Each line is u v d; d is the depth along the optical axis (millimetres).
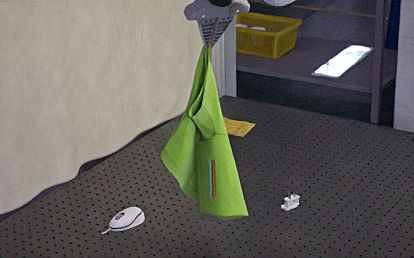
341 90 5362
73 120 2460
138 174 2496
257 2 7149
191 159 2037
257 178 2460
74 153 2473
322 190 2388
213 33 1876
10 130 2250
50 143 2399
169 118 2846
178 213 2288
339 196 2355
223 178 1973
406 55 4384
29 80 2288
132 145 2674
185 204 2332
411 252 2096
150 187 2423
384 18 4660
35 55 2289
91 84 2508
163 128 2785
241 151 2620
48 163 2413
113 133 2610
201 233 2194
